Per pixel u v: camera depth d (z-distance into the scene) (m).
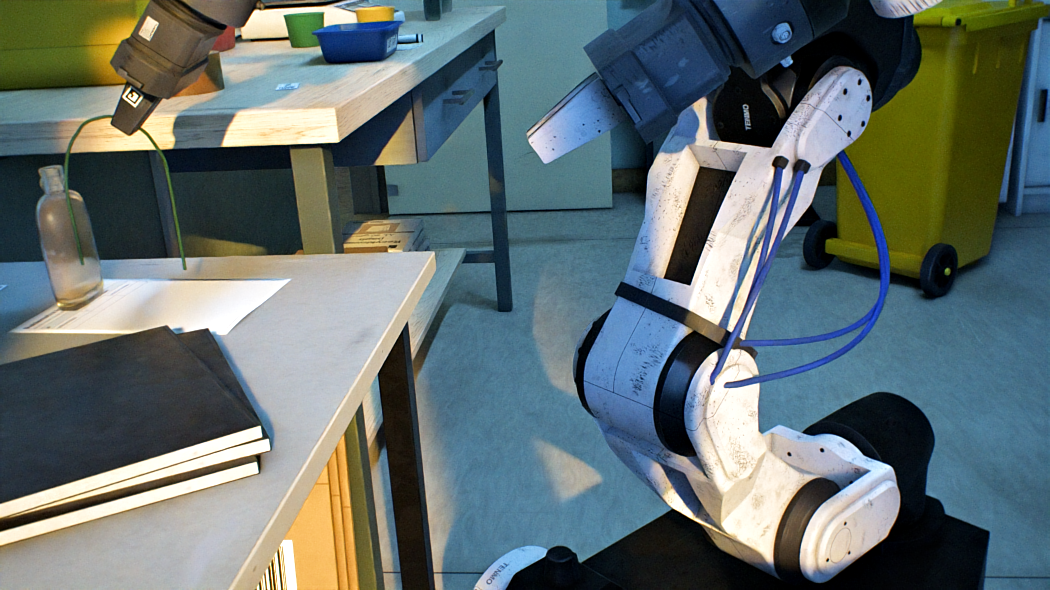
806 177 1.080
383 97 1.350
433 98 1.847
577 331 2.765
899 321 2.701
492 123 2.762
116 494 0.595
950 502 1.856
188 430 0.630
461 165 3.971
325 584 1.316
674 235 1.146
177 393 0.685
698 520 1.289
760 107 1.098
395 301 0.920
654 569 1.428
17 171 1.611
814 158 1.067
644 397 1.045
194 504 0.598
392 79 1.403
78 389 0.701
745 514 1.199
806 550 1.241
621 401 1.073
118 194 1.927
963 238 2.954
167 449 0.607
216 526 0.573
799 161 1.048
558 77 3.821
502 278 2.910
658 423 1.039
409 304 0.939
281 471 0.630
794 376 2.411
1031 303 2.770
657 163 1.140
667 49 0.597
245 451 0.631
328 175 1.197
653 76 0.603
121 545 0.560
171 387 0.695
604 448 2.127
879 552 1.432
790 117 1.057
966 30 2.618
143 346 0.772
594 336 1.112
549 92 3.843
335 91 1.257
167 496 0.606
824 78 1.080
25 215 1.630
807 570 1.250
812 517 1.249
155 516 0.587
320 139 1.141
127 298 0.971
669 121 0.605
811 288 2.984
